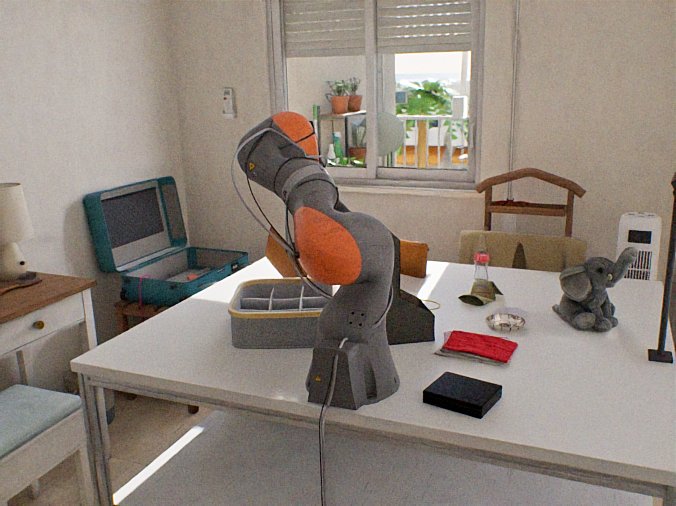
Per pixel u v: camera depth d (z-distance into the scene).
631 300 2.234
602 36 2.673
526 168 2.774
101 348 1.945
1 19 2.549
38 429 2.072
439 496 2.017
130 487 2.100
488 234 2.754
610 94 2.714
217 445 2.327
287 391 1.652
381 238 1.546
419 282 2.482
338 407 1.566
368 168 3.260
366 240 1.516
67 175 2.915
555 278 2.489
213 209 3.655
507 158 2.946
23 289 2.395
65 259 2.945
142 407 3.088
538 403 1.562
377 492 2.044
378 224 1.560
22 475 2.031
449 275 2.558
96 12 2.991
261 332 1.899
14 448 1.989
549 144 2.859
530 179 2.929
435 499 2.003
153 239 3.404
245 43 3.321
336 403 1.558
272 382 1.702
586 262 1.977
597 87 2.727
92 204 2.984
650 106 2.667
